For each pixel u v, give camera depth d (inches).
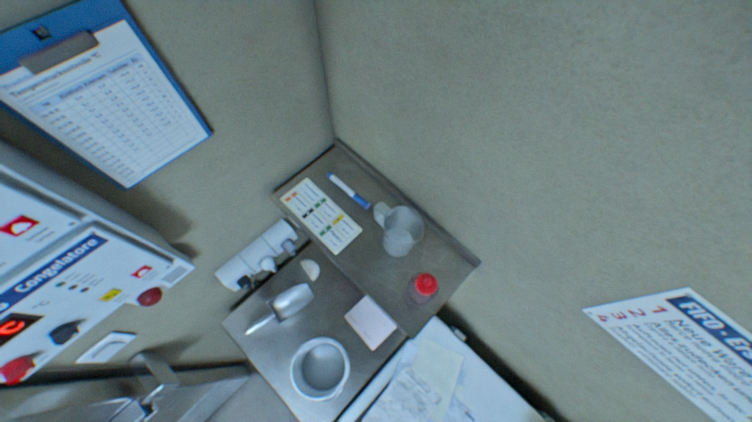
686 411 22.32
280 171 31.78
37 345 18.96
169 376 35.57
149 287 26.30
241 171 27.49
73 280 17.75
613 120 12.80
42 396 24.86
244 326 41.49
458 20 14.73
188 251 29.47
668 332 18.38
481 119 17.78
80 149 16.39
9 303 15.84
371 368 40.48
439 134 21.33
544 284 24.42
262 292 43.35
